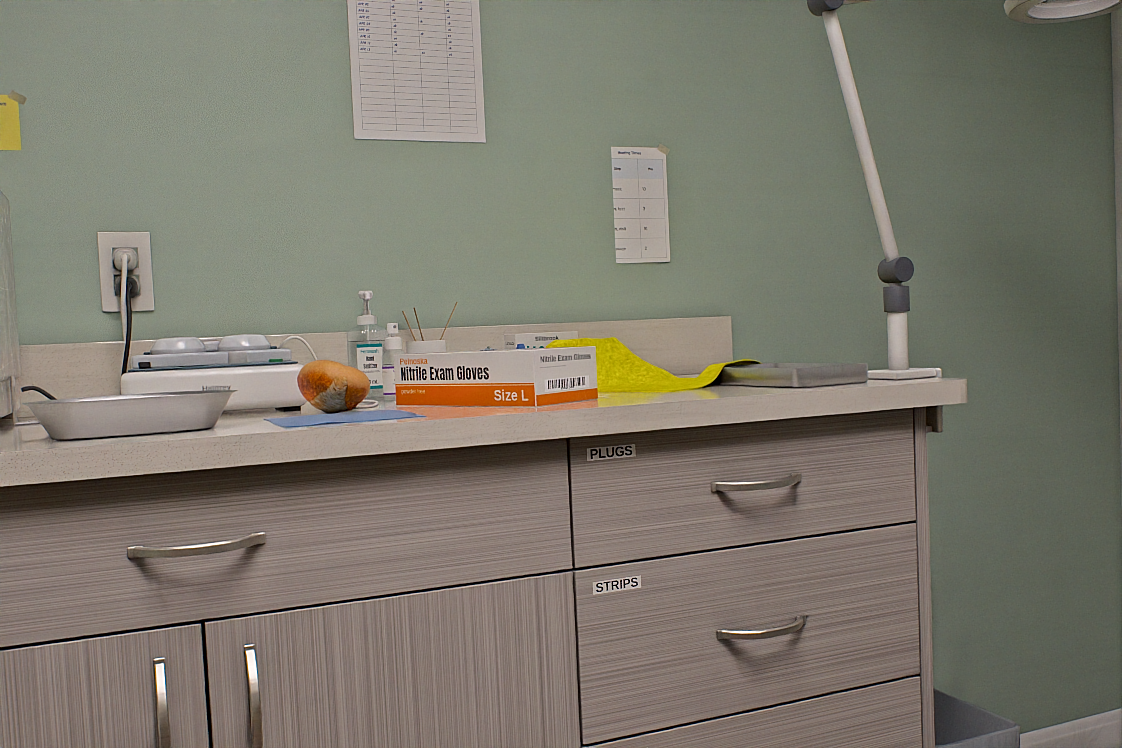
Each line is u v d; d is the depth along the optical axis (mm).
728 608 1216
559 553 1131
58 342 1454
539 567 1123
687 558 1193
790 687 1252
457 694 1091
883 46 1988
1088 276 2211
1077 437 2211
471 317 1686
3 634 926
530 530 1117
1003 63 2105
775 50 1895
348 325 1610
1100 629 2254
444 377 1248
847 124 1960
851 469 1278
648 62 1796
